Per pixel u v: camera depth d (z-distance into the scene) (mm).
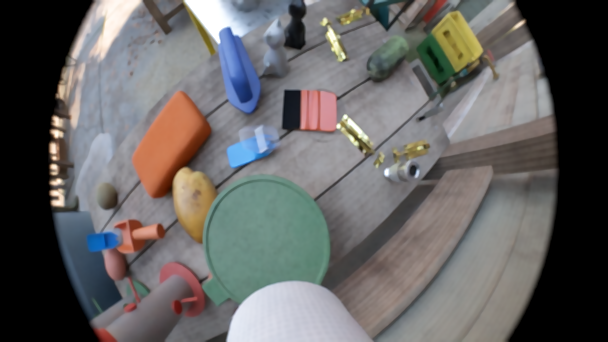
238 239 189
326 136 332
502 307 86
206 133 286
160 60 1113
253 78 290
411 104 360
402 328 192
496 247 160
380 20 846
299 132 327
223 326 278
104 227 257
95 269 216
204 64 318
